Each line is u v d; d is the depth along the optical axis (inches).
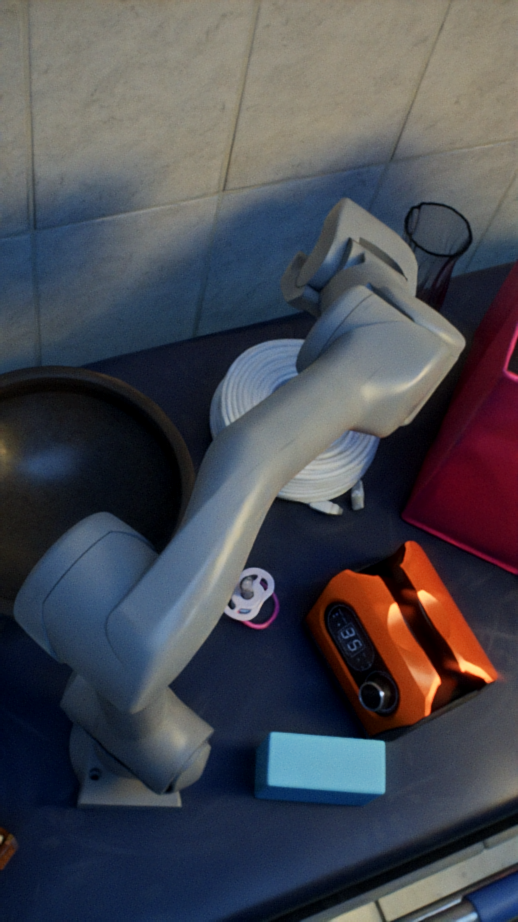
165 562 17.21
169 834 33.42
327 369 21.05
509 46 40.26
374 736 35.18
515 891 25.70
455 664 34.48
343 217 31.06
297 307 31.00
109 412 37.82
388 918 62.80
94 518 17.98
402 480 41.24
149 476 37.45
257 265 47.59
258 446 18.35
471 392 35.70
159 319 48.47
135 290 45.61
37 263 41.33
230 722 35.53
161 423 36.45
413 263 32.13
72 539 17.49
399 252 31.98
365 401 21.36
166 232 42.75
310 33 35.66
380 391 21.51
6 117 33.80
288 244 47.03
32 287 42.66
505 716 37.18
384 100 40.45
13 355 46.43
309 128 40.28
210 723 35.41
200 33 33.77
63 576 17.24
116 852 32.89
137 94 35.17
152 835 33.31
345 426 20.86
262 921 33.01
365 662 35.02
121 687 17.07
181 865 33.02
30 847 32.51
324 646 36.32
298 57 36.51
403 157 44.36
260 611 37.70
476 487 36.17
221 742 35.14
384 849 34.29
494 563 39.92
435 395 43.43
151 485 37.33
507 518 36.87
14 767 33.64
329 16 35.26
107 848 32.90
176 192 40.71
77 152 36.57
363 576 35.19
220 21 33.62
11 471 37.57
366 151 42.99
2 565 35.69
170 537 34.49
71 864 32.48
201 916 32.38
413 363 21.91
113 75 33.98
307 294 30.04
